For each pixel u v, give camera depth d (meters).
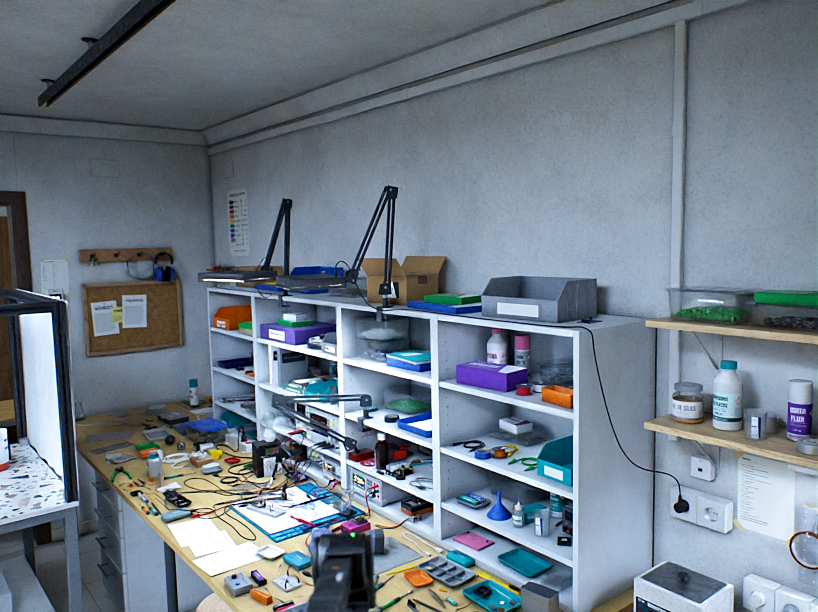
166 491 2.869
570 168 2.226
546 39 2.247
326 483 2.904
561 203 2.266
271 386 3.279
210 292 3.801
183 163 4.468
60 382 2.551
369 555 0.923
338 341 2.737
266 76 3.025
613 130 2.086
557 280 2.180
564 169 2.245
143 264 4.349
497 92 2.455
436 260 2.704
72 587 2.634
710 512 1.909
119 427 3.896
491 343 2.311
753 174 1.766
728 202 1.823
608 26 2.071
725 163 1.821
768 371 1.775
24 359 3.317
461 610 1.916
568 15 2.142
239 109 3.770
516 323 1.971
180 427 3.802
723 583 1.778
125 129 4.183
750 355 1.809
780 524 1.780
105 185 4.176
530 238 2.385
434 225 2.790
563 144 2.240
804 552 1.718
